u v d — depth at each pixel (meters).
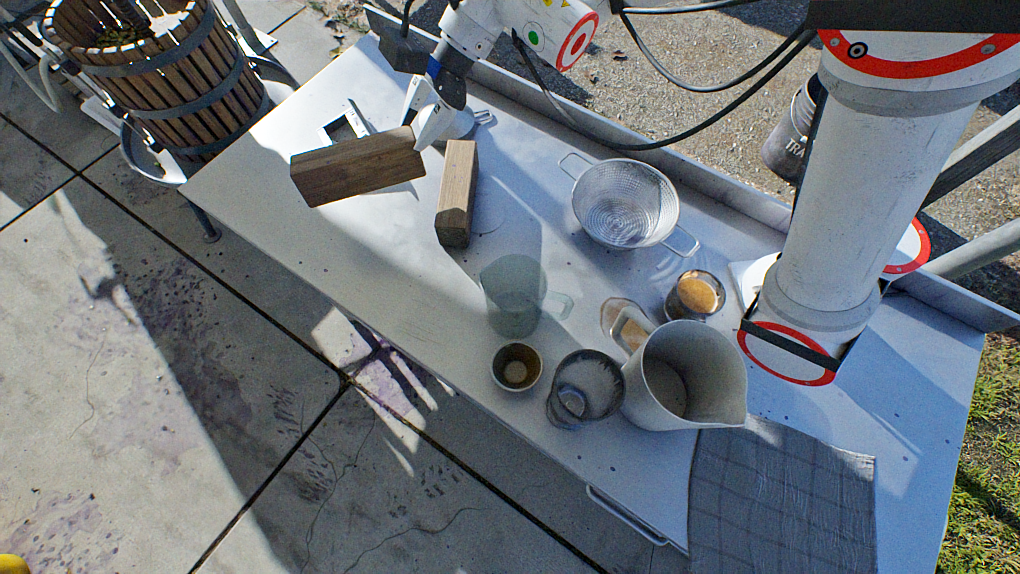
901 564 0.585
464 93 0.611
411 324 0.730
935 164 0.323
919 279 0.716
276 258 0.783
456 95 0.597
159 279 1.710
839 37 0.277
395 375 1.550
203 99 1.151
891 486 0.626
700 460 0.638
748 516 0.608
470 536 1.339
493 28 0.574
